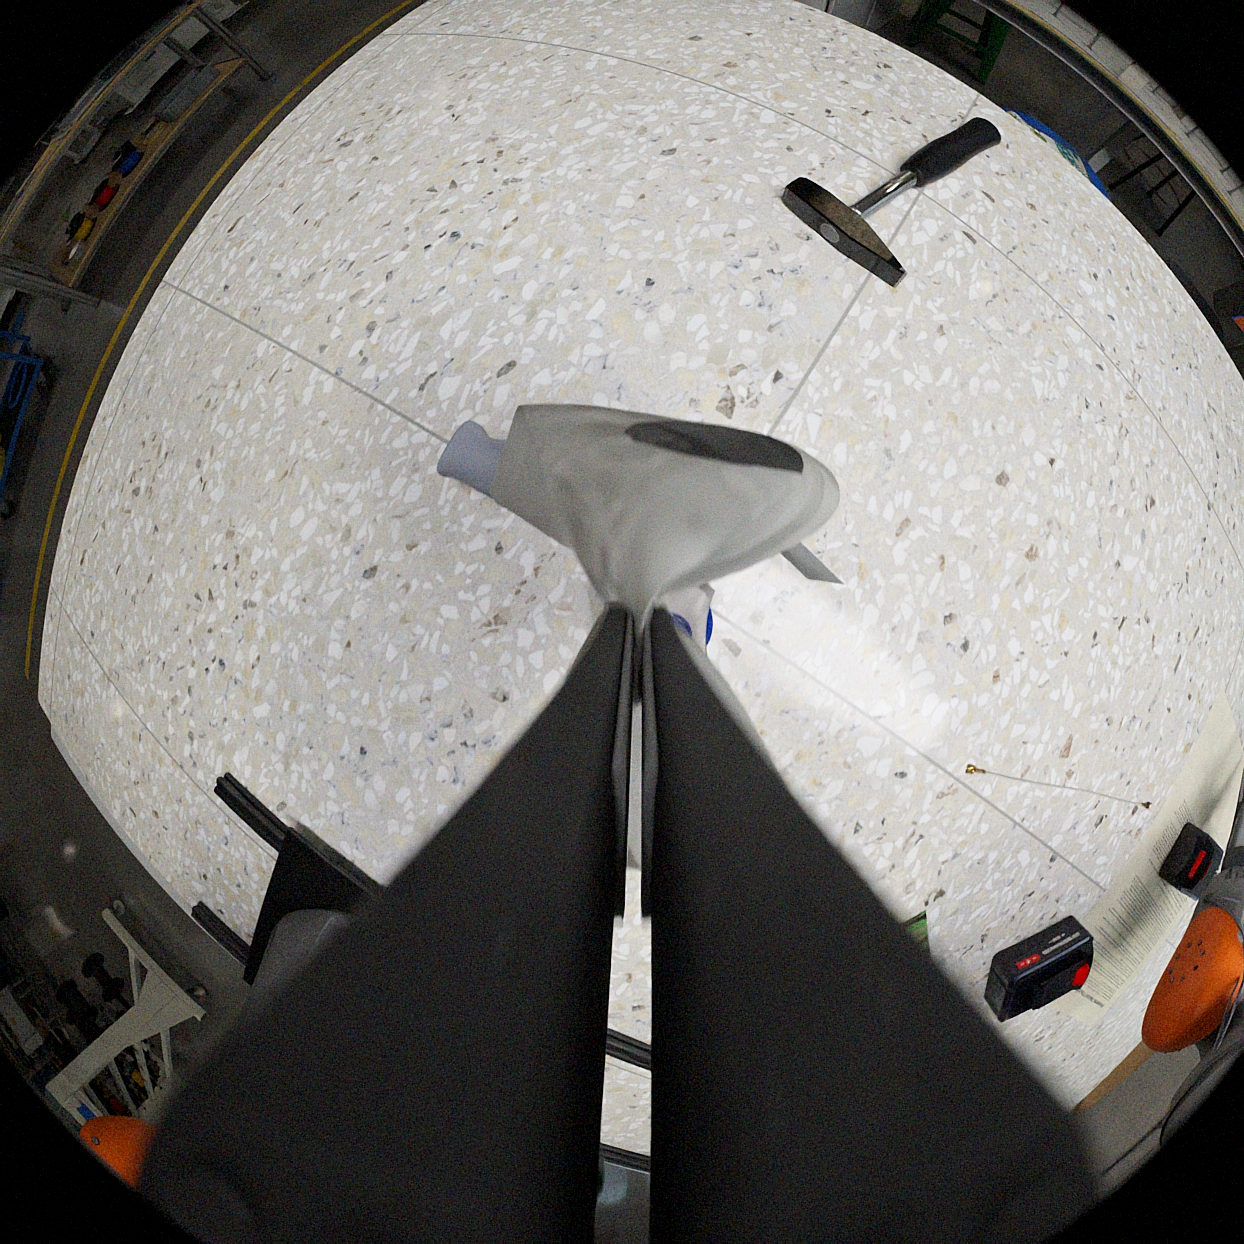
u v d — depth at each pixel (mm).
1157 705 351
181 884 448
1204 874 290
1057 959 333
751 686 378
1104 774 363
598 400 366
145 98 982
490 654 389
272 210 363
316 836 418
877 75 305
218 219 367
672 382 361
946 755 373
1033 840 374
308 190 359
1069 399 334
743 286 350
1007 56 811
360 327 371
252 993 305
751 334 353
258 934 411
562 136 342
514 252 358
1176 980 203
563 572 379
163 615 411
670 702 57
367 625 394
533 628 385
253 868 431
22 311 1235
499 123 343
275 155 355
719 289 351
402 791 405
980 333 337
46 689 447
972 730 369
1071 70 733
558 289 359
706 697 58
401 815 408
